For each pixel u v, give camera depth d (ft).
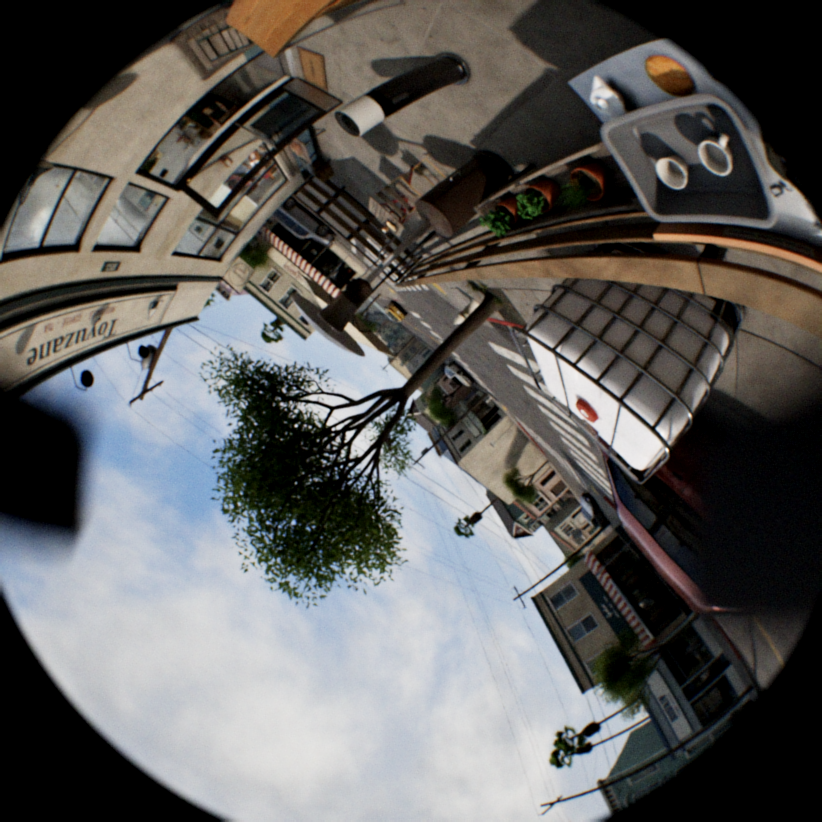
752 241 0.591
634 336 3.753
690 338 3.090
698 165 0.657
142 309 9.260
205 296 16.247
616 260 2.352
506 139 4.392
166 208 6.224
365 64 3.438
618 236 2.536
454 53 2.252
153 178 4.190
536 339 4.875
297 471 16.111
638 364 3.551
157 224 6.405
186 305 14.314
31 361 2.505
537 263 3.901
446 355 16.507
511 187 3.657
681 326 3.244
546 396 7.696
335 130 8.538
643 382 3.507
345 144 9.586
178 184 5.820
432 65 2.520
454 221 6.027
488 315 15.956
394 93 2.864
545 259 3.634
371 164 10.398
